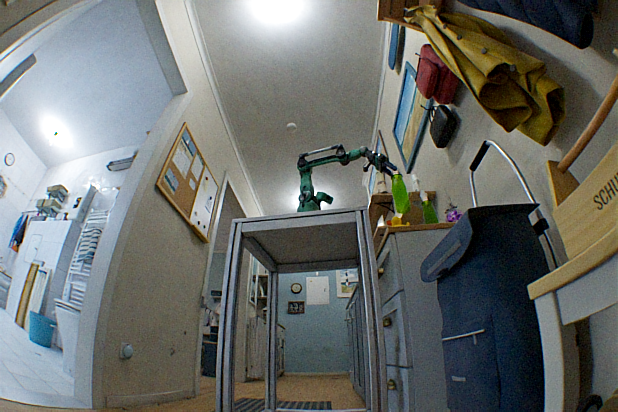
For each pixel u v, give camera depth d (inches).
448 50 21.62
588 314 4.68
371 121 95.94
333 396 63.18
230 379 21.40
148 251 45.51
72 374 27.29
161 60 51.60
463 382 13.93
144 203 45.28
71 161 102.21
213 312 157.78
